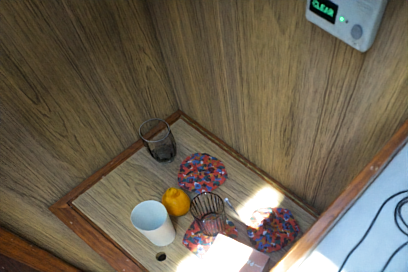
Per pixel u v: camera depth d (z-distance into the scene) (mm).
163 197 726
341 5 366
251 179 828
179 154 841
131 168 816
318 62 474
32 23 519
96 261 1046
